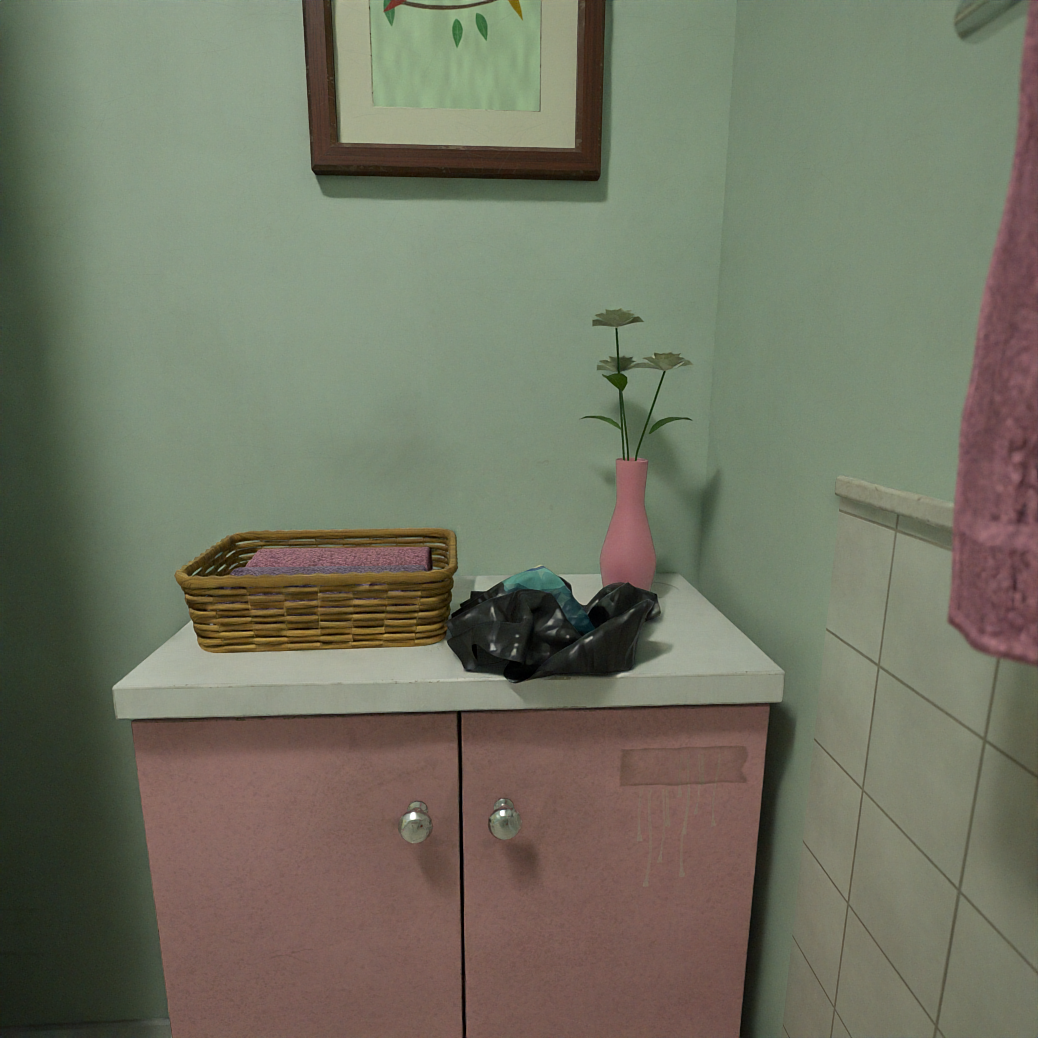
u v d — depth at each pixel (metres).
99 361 0.812
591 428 0.866
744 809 0.651
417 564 0.736
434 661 0.620
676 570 0.914
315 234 0.796
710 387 0.863
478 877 0.650
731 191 0.792
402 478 0.865
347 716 0.606
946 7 0.432
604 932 0.672
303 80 0.761
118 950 0.989
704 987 0.694
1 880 0.953
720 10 0.771
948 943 0.436
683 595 0.813
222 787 0.613
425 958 0.666
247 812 0.620
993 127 0.394
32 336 0.802
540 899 0.659
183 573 0.619
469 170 0.770
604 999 0.690
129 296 0.799
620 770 0.634
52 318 0.799
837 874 0.570
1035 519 0.262
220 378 0.825
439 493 0.872
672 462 0.881
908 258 0.472
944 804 0.439
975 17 0.302
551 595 0.622
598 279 0.827
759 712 0.630
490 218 0.804
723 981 0.694
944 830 0.439
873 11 0.510
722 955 0.687
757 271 0.722
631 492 0.755
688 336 0.848
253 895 0.639
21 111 0.751
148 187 0.775
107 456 0.837
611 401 0.860
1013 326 0.264
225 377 0.825
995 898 0.396
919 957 0.465
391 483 0.865
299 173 0.781
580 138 0.770
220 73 0.755
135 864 0.960
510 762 0.625
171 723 0.597
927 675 0.454
